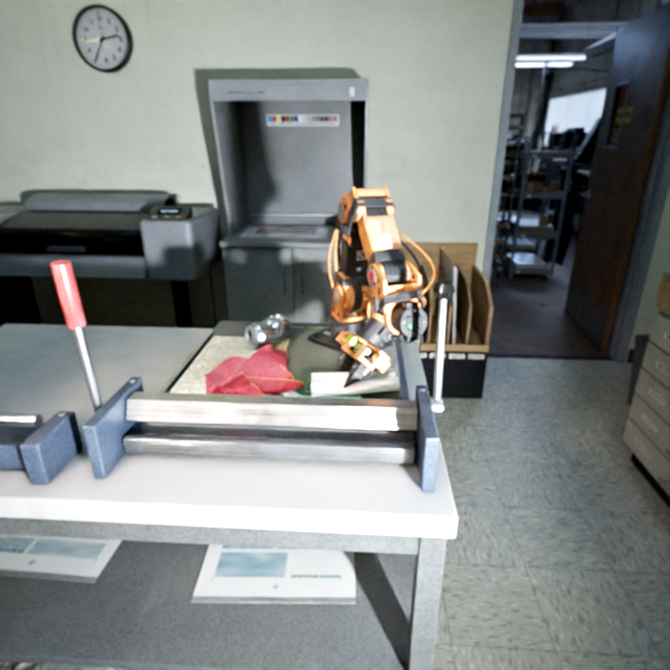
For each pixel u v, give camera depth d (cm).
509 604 158.7
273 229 286.8
